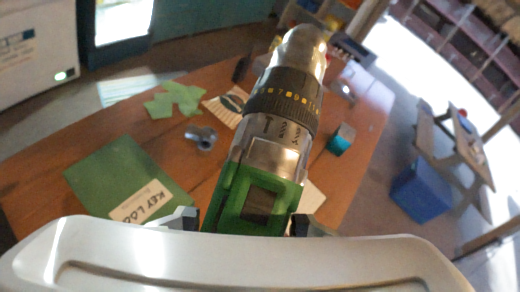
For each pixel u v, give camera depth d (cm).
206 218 15.6
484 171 218.0
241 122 17.3
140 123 72.2
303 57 17.7
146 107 75.9
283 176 14.9
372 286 8.3
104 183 53.3
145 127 72.0
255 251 10.2
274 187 14.8
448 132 340.6
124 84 200.3
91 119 65.6
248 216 14.2
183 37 281.0
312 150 94.3
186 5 236.8
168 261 8.8
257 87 17.6
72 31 145.8
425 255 9.8
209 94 92.5
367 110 135.1
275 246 10.7
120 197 53.0
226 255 9.7
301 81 16.8
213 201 15.7
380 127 128.7
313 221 15.3
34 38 121.7
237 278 8.3
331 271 9.0
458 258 184.5
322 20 367.3
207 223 15.1
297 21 420.7
